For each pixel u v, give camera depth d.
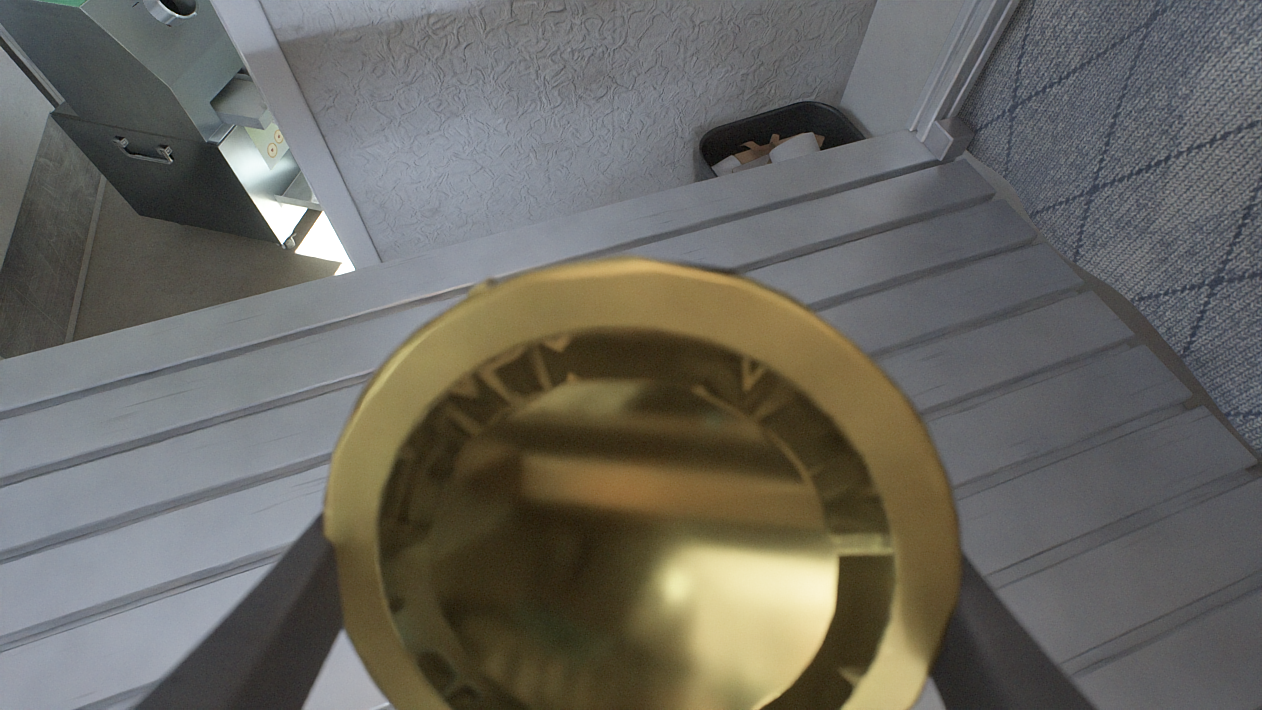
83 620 0.399
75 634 0.384
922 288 0.529
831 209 0.578
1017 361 0.491
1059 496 0.432
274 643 0.069
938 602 0.075
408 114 0.908
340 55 0.810
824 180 0.598
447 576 0.083
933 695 0.368
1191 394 0.476
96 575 0.402
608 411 0.075
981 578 0.078
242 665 0.066
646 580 0.080
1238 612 0.393
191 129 1.241
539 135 1.012
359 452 0.078
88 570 0.404
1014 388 0.491
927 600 0.075
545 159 1.056
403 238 1.098
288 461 0.444
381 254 1.111
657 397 0.074
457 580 0.083
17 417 0.462
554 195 1.130
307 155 0.890
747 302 0.068
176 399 0.470
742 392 0.072
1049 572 0.405
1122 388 0.478
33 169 1.456
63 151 1.579
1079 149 0.512
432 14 0.805
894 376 0.483
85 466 0.442
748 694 0.083
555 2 0.844
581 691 0.086
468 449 0.078
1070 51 0.504
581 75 0.947
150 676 0.372
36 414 0.463
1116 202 0.494
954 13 0.876
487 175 1.044
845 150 0.621
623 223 0.568
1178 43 0.425
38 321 1.361
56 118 1.315
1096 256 0.527
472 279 0.533
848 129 1.109
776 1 0.952
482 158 1.013
